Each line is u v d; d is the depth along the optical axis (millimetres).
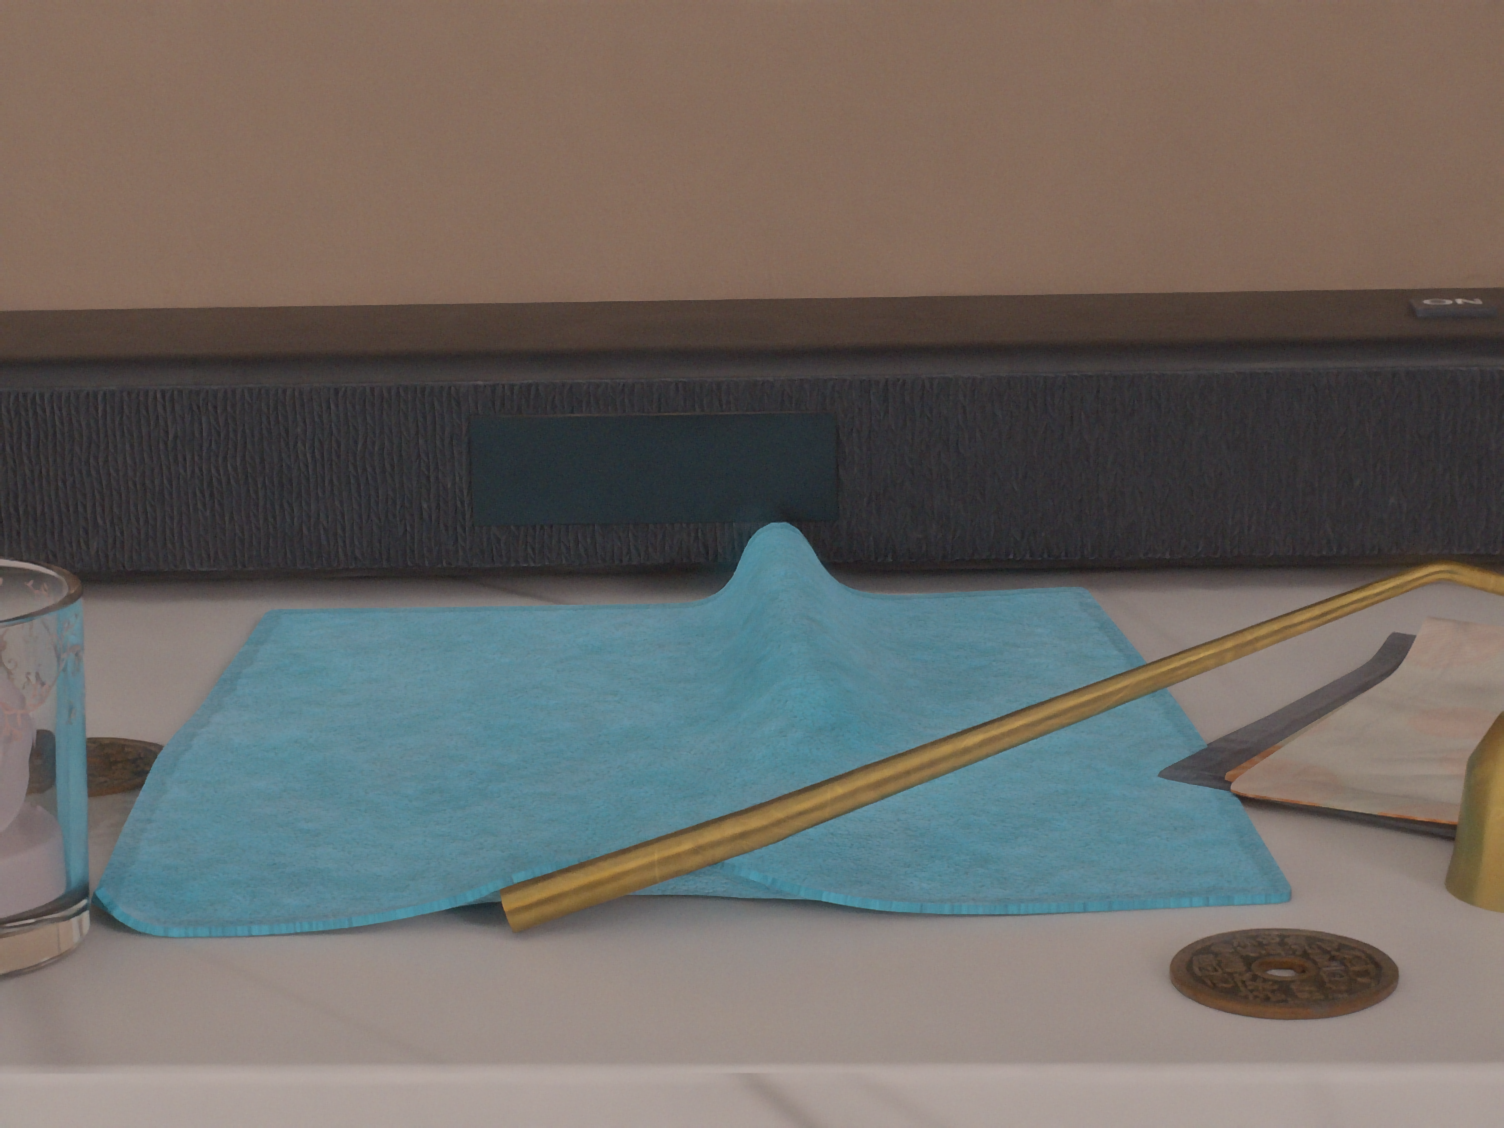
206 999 605
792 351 849
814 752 720
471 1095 573
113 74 1003
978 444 844
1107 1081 567
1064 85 990
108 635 838
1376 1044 574
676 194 1003
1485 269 998
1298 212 996
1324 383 837
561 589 871
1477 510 844
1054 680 777
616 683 782
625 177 1003
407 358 853
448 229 1009
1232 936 618
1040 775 711
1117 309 888
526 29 994
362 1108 575
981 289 1006
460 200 1007
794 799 629
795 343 853
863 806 630
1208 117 991
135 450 852
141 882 656
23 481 855
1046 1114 569
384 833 684
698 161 1001
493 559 856
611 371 848
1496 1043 574
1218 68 987
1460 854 642
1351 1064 567
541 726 751
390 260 1012
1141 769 713
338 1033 589
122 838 681
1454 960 610
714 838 628
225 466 852
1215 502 846
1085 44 987
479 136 1002
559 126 1000
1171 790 699
